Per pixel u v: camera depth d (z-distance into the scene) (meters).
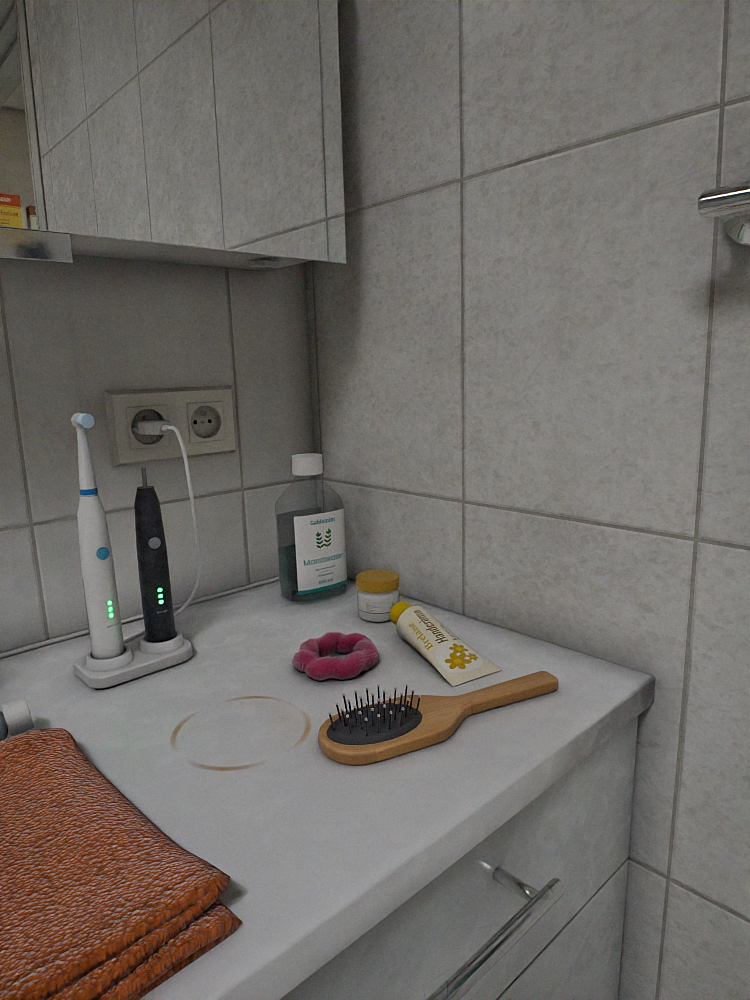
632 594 0.584
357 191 0.757
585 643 0.628
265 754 0.476
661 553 0.558
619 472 0.575
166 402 0.734
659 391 0.537
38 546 0.669
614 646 0.606
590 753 0.510
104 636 0.589
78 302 0.665
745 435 0.494
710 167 0.481
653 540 0.562
